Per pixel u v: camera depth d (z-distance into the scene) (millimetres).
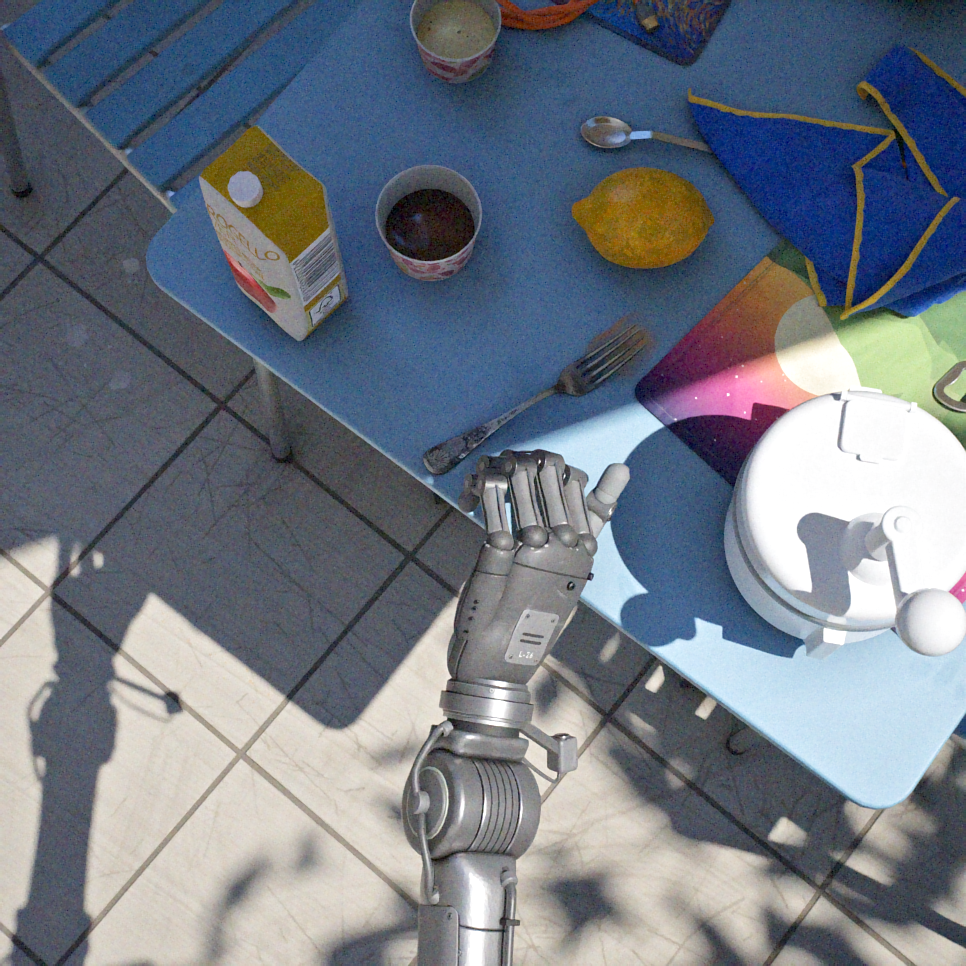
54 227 2044
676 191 1174
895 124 1254
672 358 1209
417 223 1210
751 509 1042
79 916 1815
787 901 1820
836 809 1848
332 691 1883
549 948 1806
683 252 1188
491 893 1061
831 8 1291
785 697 1141
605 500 1131
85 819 1844
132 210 2051
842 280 1215
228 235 1079
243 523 1939
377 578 1920
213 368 1993
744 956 1804
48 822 1843
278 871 1828
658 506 1179
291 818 1844
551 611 1092
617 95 1271
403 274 1229
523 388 1204
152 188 1602
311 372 1207
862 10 1291
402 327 1218
